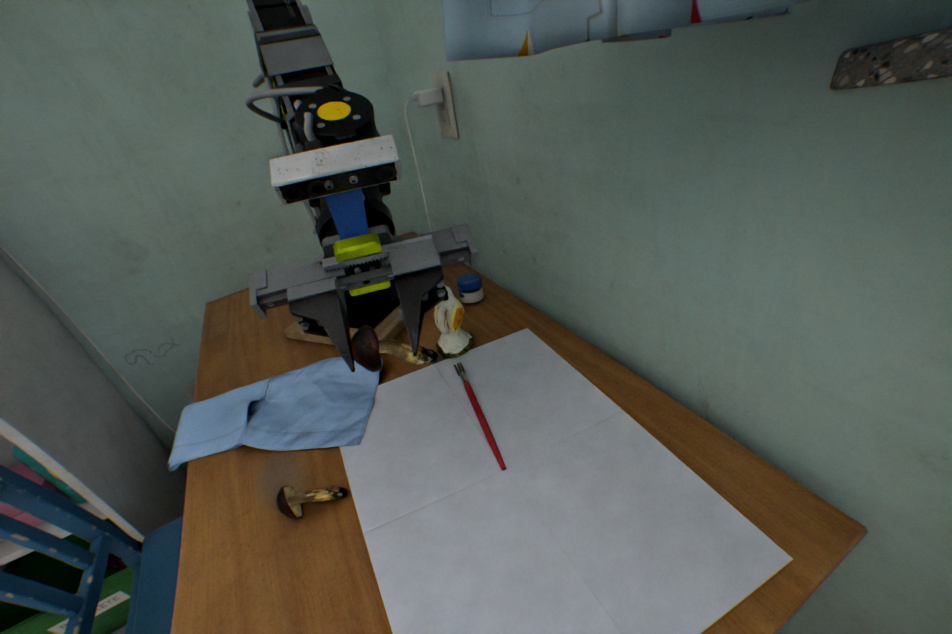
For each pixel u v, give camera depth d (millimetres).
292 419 516
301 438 487
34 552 879
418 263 325
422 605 310
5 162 667
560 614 291
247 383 606
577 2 209
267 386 563
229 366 655
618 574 309
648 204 422
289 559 357
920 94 218
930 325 248
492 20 286
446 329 569
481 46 293
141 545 689
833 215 272
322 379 562
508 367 552
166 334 899
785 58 261
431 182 920
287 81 413
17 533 516
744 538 314
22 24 622
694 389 463
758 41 270
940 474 274
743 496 346
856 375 297
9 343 635
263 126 825
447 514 380
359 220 316
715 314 399
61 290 768
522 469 412
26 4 617
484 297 723
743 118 300
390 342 315
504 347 591
